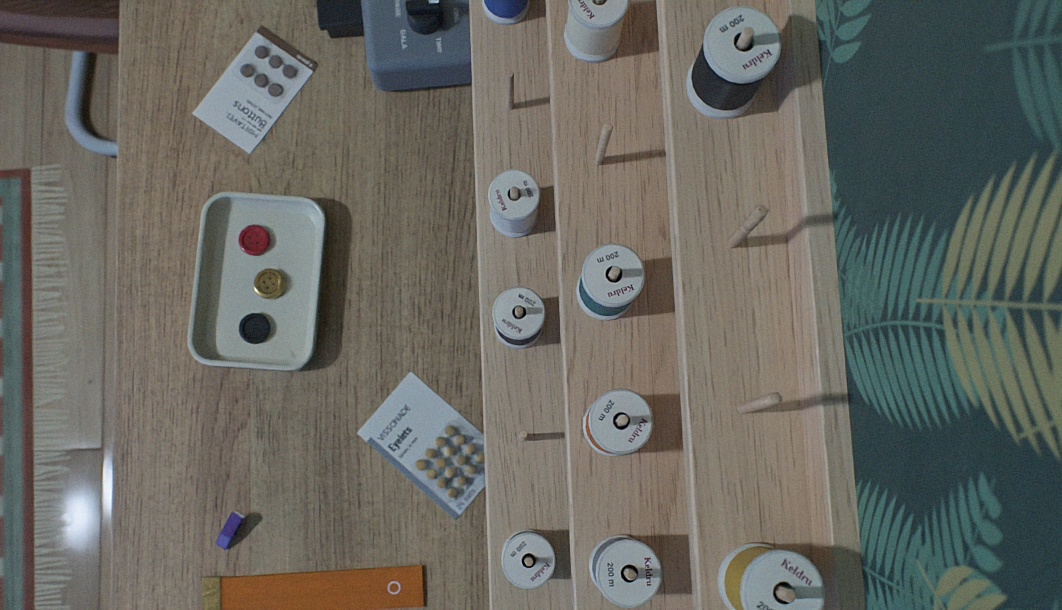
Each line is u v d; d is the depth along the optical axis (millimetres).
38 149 1790
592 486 535
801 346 433
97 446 1719
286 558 823
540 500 637
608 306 506
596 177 560
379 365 848
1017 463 274
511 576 585
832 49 412
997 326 282
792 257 441
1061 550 253
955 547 314
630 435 494
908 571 352
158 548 822
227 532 815
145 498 828
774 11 456
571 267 552
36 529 1698
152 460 832
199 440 835
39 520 1700
